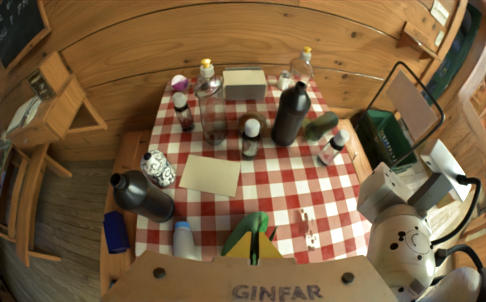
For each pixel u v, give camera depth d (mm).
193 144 547
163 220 392
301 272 63
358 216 433
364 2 421
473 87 495
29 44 247
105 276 492
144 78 702
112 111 836
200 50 633
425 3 285
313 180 495
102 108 798
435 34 405
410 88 564
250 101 658
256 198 463
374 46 601
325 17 516
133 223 654
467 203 1016
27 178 652
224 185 477
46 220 874
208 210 440
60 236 845
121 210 678
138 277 54
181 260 71
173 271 63
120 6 384
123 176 259
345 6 458
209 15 507
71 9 283
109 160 1299
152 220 389
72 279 671
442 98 995
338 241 397
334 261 67
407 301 56
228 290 55
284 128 476
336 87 852
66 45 406
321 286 53
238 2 474
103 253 552
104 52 525
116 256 559
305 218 434
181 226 378
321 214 440
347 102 958
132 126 979
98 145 1097
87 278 729
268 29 576
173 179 473
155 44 569
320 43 626
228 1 467
